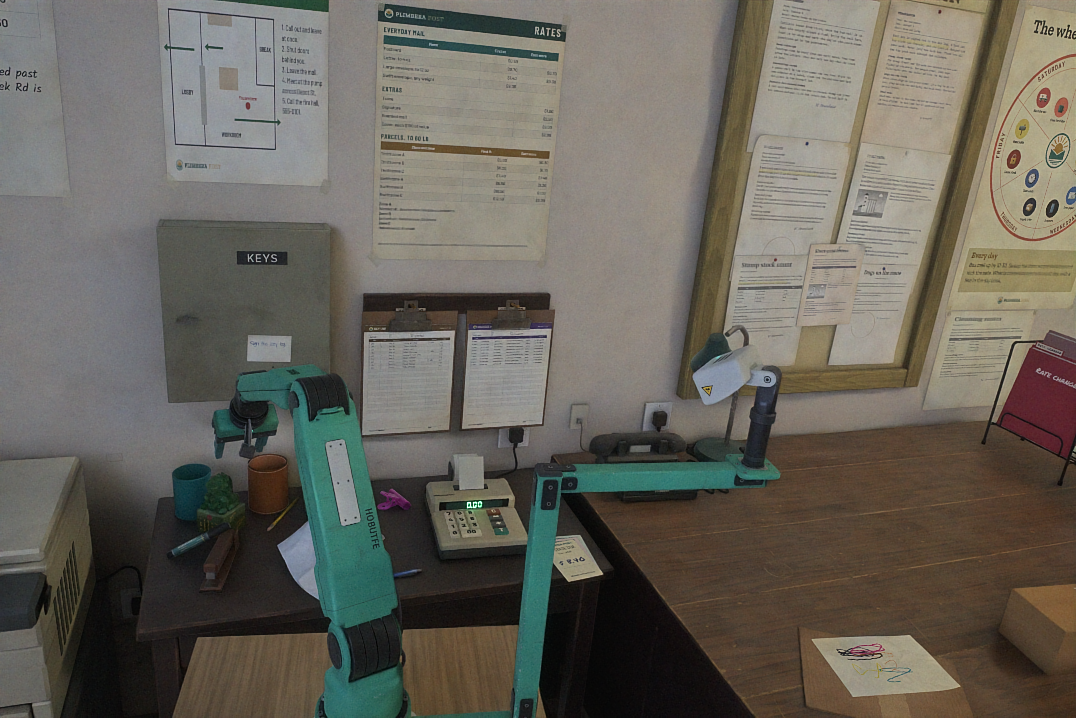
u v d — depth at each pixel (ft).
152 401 5.768
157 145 5.209
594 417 7.090
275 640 4.599
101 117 5.048
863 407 8.144
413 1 5.420
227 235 5.271
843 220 7.164
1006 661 4.810
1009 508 6.737
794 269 7.168
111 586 6.149
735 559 5.627
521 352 6.532
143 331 5.581
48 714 4.432
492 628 4.876
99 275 5.363
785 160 6.753
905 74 6.856
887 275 7.548
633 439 6.631
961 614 5.232
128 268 5.408
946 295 7.990
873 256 7.421
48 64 4.848
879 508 6.536
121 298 5.459
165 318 5.322
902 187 7.257
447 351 6.312
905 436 8.042
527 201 6.179
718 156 6.504
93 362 5.542
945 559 5.869
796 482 6.852
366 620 3.545
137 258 5.405
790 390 7.574
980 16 6.906
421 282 6.131
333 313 5.987
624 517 6.042
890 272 7.548
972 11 6.874
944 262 7.654
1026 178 7.793
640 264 6.709
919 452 7.692
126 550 6.090
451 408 6.503
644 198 6.509
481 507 5.915
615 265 6.634
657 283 6.827
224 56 5.151
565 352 6.763
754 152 6.627
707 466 3.532
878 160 7.065
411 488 6.430
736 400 7.004
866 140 6.957
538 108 5.953
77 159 5.084
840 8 6.438
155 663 4.760
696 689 4.945
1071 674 4.743
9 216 5.067
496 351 6.454
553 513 3.391
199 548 5.397
